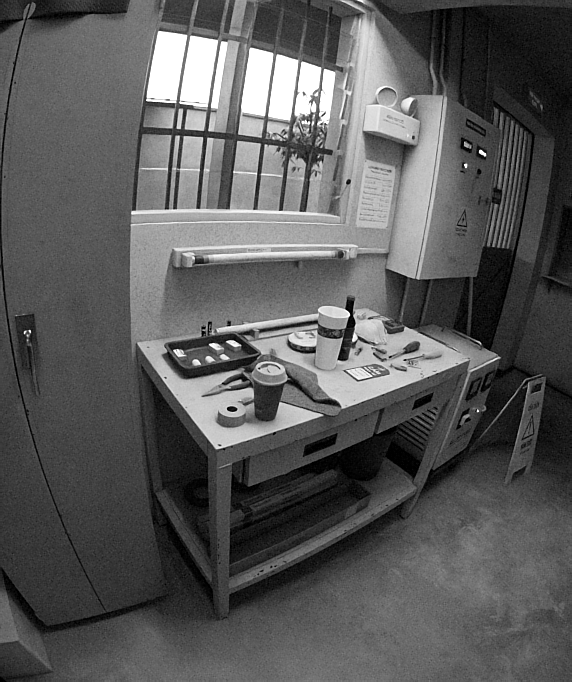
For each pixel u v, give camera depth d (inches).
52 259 22.89
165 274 44.97
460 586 50.44
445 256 64.79
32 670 25.75
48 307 23.89
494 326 132.64
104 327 27.14
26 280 22.19
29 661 25.12
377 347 52.05
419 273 62.09
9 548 27.07
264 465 34.99
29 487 27.05
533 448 76.88
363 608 47.25
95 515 32.38
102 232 24.42
